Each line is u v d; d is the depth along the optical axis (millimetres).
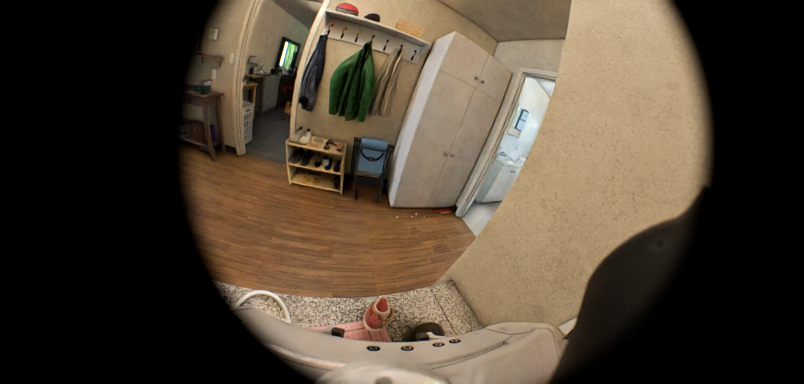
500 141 1697
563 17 744
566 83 186
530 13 947
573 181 162
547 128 214
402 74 1554
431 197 1808
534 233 191
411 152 1443
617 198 99
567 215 156
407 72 1569
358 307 152
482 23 1537
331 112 1233
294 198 973
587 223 126
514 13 1069
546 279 140
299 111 1124
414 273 968
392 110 1677
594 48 133
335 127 1421
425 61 1600
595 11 114
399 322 155
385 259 993
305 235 755
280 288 294
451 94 1384
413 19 1303
